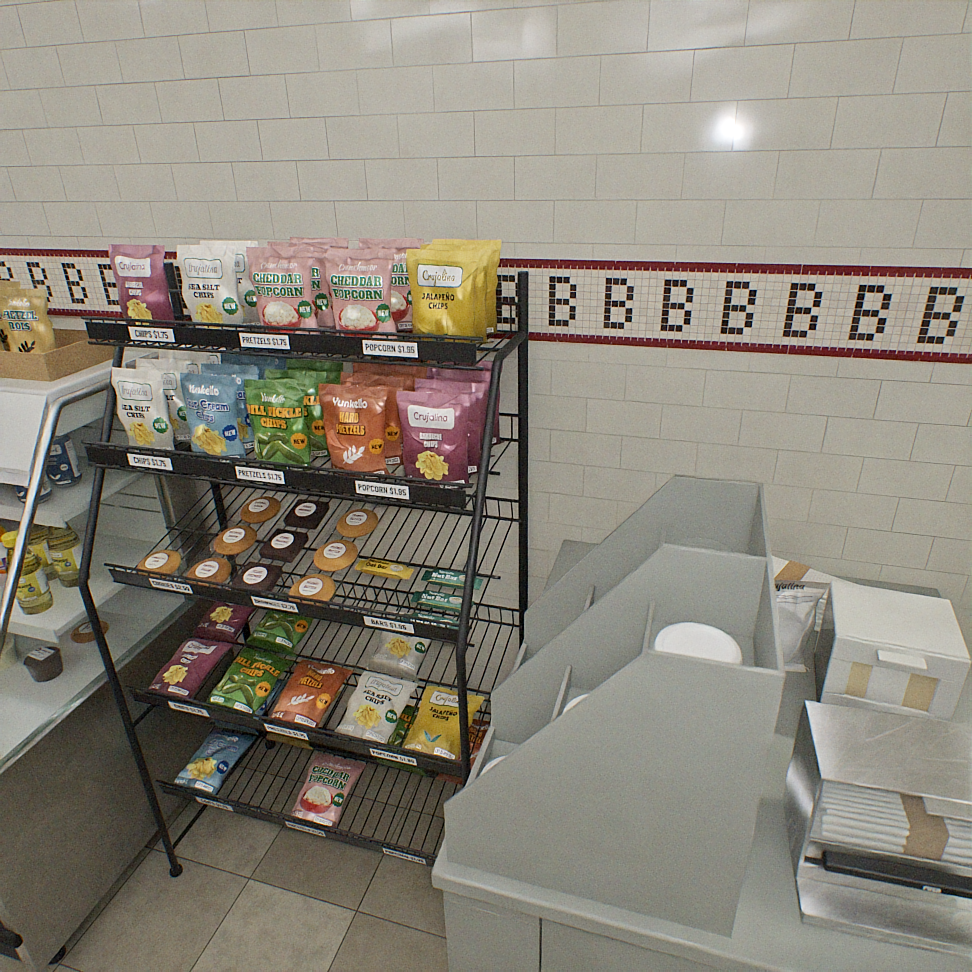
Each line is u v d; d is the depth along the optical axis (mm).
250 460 1285
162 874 1816
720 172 1198
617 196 1262
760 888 838
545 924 876
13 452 1424
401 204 1383
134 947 1651
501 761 777
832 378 1284
